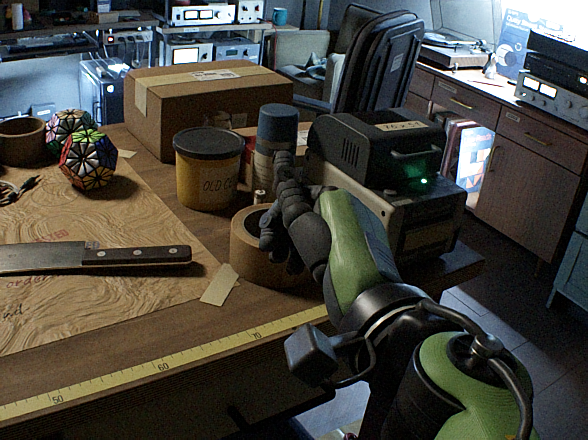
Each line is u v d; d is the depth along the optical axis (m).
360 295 0.341
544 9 2.386
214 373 0.520
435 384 0.259
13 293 0.551
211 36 3.286
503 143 2.237
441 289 0.687
